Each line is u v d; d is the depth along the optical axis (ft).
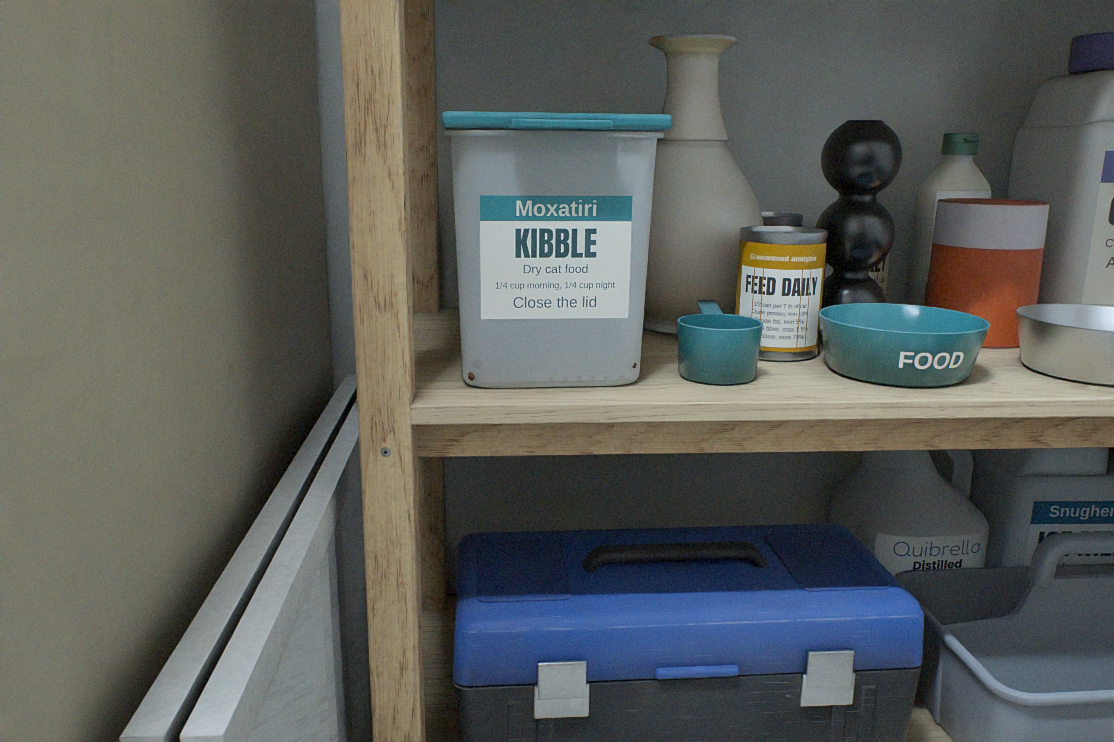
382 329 2.040
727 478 3.610
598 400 2.148
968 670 2.629
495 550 2.758
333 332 3.353
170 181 1.665
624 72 3.198
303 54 2.859
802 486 3.641
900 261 3.440
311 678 1.941
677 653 2.417
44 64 1.198
